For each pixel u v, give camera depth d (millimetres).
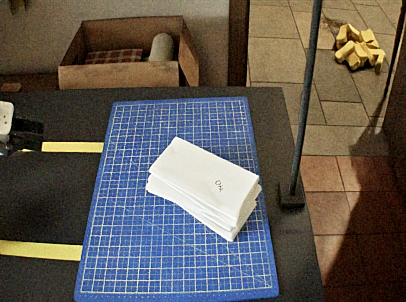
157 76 1412
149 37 1720
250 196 856
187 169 906
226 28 1820
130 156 1032
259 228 866
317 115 2462
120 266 799
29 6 1771
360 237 1798
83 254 817
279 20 3424
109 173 989
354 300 1569
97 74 1410
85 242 839
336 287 1620
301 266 797
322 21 3436
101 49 1748
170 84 1419
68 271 790
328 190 2016
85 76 1412
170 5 1767
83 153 1047
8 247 825
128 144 1065
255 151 1040
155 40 1651
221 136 1084
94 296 748
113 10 1786
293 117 2450
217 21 1802
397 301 1544
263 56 2973
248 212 887
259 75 2786
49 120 1152
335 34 3265
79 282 769
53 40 1873
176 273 789
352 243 1778
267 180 972
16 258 806
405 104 1941
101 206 913
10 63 1946
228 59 1891
